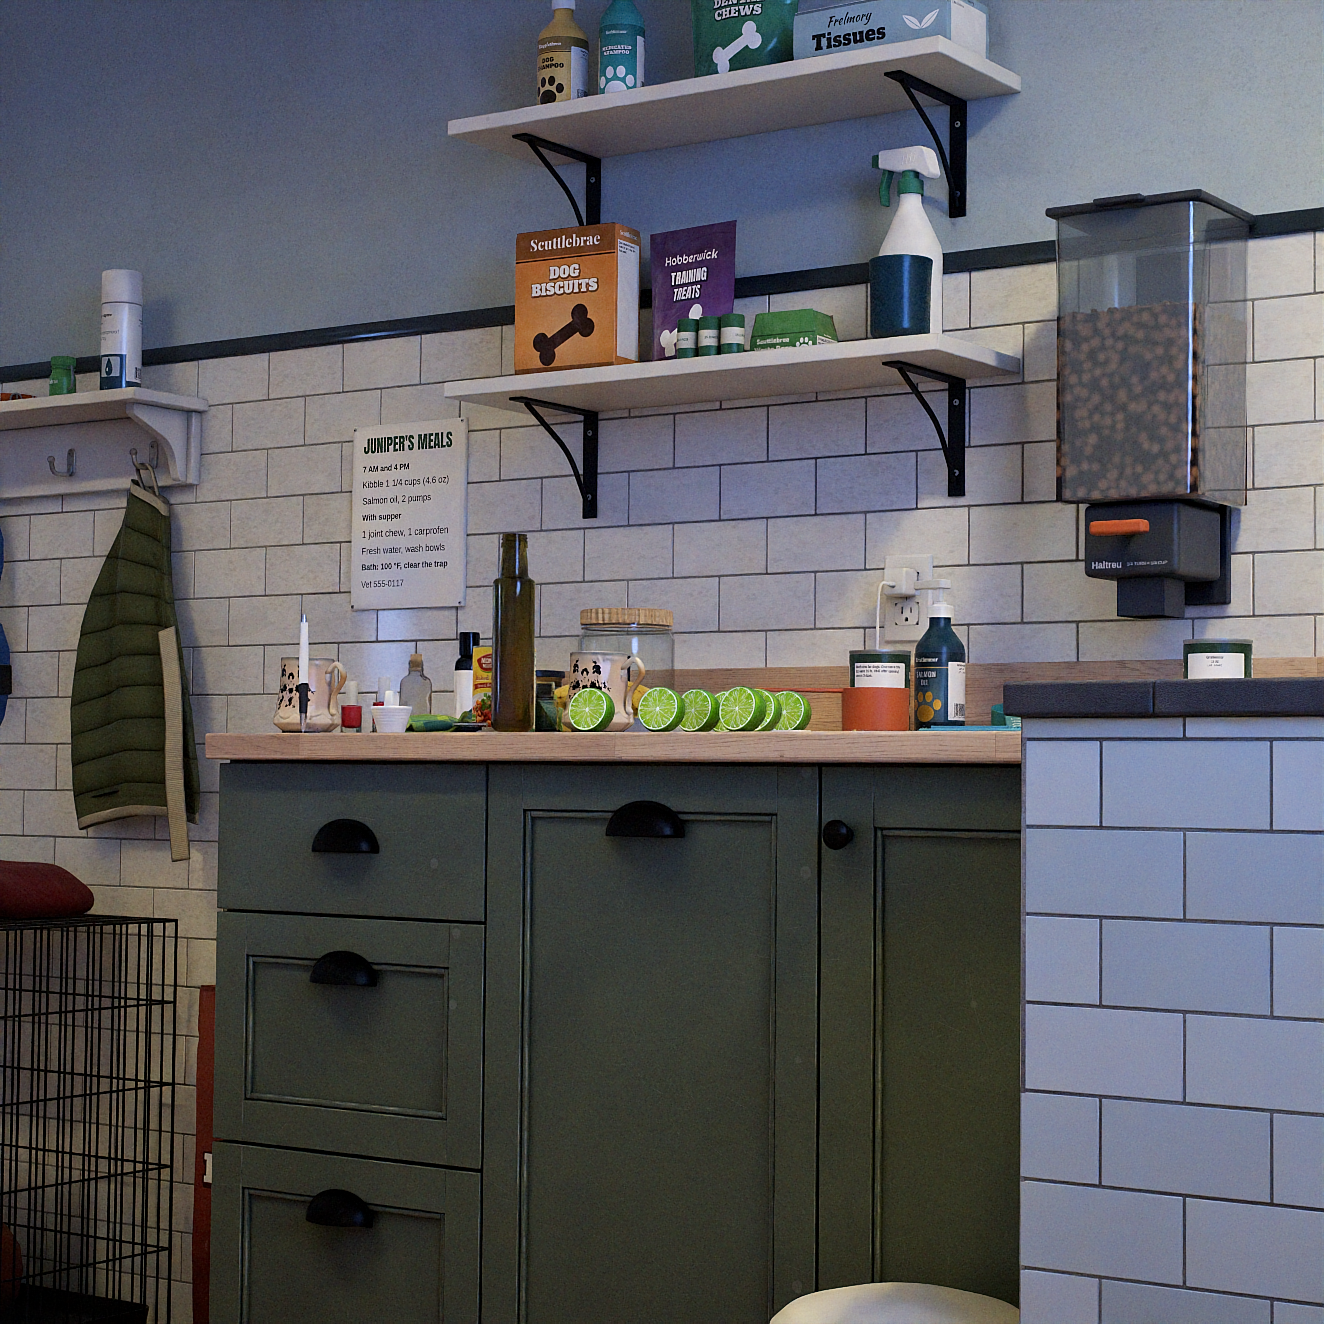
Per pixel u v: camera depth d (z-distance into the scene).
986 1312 2.367
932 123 3.362
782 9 3.383
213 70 4.106
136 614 4.068
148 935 4.057
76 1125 4.174
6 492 4.308
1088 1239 2.175
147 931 4.058
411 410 3.841
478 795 2.947
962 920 2.600
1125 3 3.214
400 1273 2.991
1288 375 3.072
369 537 3.866
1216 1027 2.120
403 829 3.008
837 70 3.196
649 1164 2.801
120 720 4.069
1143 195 2.983
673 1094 2.787
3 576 4.331
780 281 3.475
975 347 3.171
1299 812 2.088
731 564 3.507
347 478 3.907
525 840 2.914
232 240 4.065
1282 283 3.082
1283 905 2.092
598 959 2.852
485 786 2.943
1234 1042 2.110
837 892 2.674
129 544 4.079
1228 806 2.122
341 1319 3.038
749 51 3.388
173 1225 4.042
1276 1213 2.084
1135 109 3.200
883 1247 2.634
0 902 3.937
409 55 3.875
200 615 4.069
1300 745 2.090
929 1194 2.607
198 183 4.113
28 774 4.275
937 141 3.286
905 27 3.219
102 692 4.118
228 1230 3.135
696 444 3.549
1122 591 3.040
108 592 4.125
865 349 3.148
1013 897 2.569
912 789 2.630
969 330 3.318
